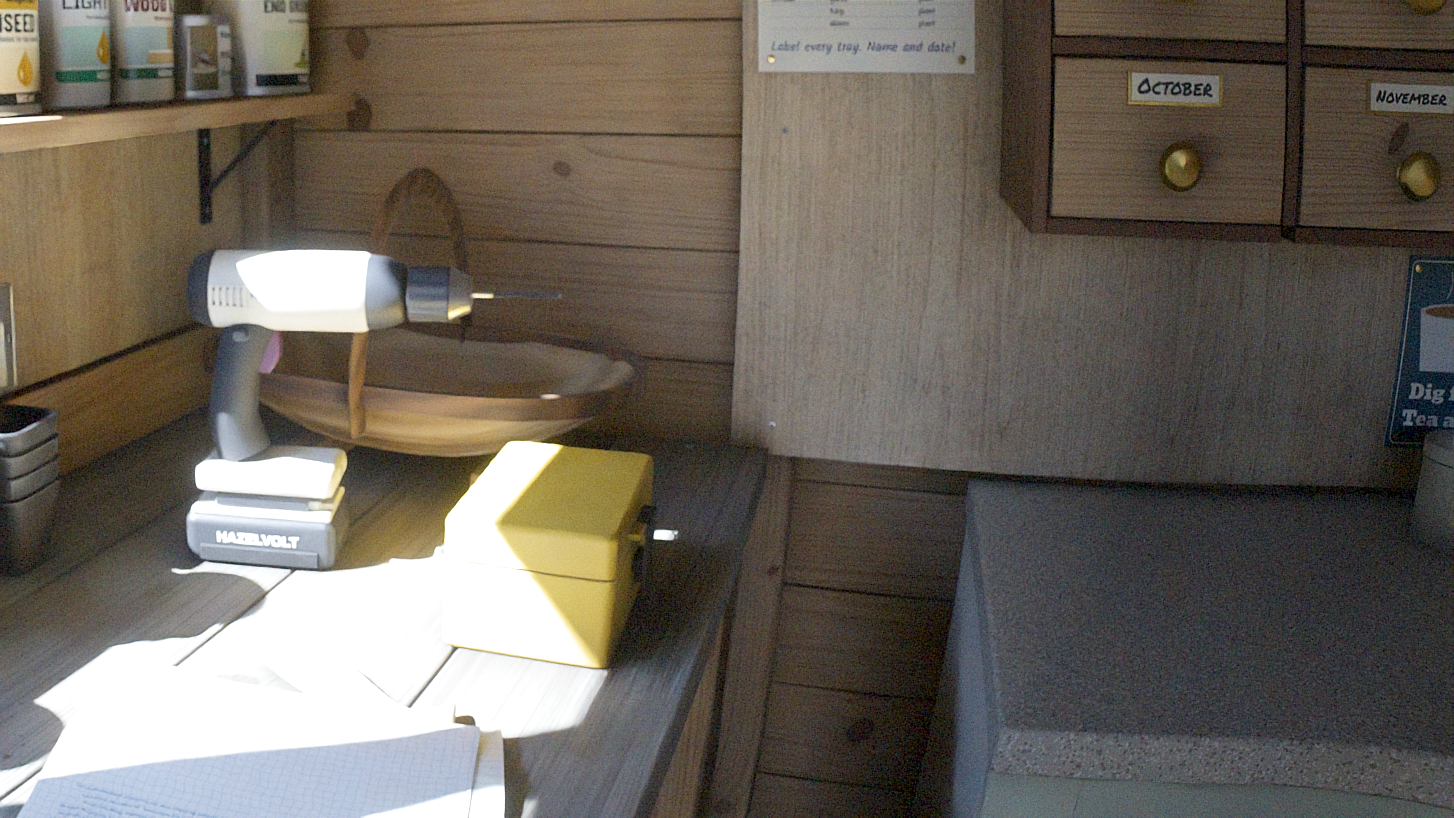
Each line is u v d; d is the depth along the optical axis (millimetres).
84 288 1125
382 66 1347
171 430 1227
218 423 897
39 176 1063
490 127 1288
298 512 874
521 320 1291
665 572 826
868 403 1030
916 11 974
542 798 565
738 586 1121
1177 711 547
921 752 1085
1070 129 715
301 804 564
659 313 1210
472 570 726
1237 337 832
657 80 1187
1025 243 941
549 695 669
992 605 741
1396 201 574
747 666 1120
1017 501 920
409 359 1181
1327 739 468
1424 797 437
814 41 1027
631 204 1215
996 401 965
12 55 841
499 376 1125
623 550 702
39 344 1070
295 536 868
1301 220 621
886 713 1105
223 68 1118
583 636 694
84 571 881
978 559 837
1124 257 891
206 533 888
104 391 1148
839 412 1045
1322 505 764
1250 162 641
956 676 884
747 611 1117
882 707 1108
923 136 983
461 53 1296
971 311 972
